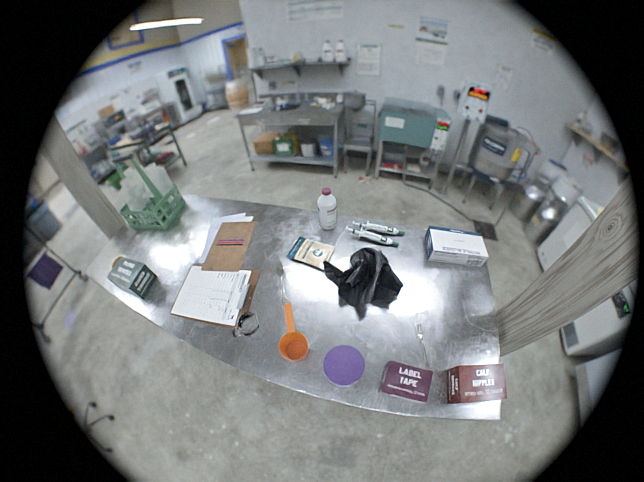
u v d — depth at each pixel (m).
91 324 1.387
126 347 1.302
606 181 1.216
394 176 2.756
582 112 1.375
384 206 2.346
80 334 1.296
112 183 2.913
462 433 0.951
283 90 2.526
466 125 1.751
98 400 0.956
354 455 0.943
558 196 1.625
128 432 0.868
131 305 0.645
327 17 1.673
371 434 1.024
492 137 1.680
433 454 0.895
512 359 1.211
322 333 0.607
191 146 3.991
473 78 1.772
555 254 1.501
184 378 1.214
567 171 1.776
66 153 0.567
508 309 0.630
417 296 0.672
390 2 1.405
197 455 0.878
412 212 2.279
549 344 1.217
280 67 2.267
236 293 0.690
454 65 1.744
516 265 1.768
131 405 1.007
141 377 1.165
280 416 1.105
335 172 2.666
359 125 2.568
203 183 2.850
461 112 1.631
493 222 2.175
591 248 0.308
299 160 2.650
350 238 0.843
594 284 0.287
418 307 0.647
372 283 0.625
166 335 1.416
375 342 0.583
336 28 1.767
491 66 1.581
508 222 2.177
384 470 0.867
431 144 2.110
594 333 0.869
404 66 1.946
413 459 0.893
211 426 1.021
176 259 0.794
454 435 0.953
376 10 1.512
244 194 2.582
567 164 1.841
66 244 2.183
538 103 1.622
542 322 0.453
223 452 0.919
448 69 1.805
